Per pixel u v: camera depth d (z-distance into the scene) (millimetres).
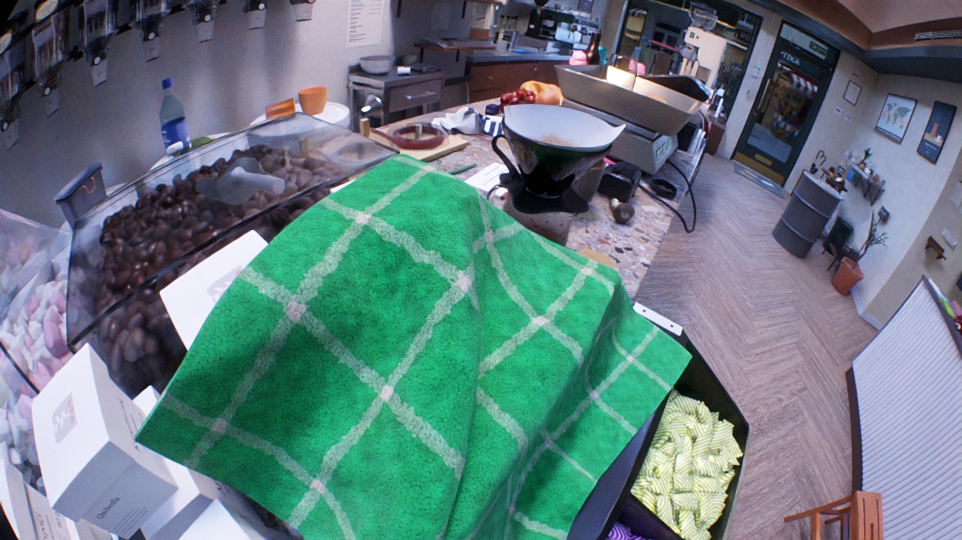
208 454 105
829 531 856
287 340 132
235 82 951
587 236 508
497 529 177
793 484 1078
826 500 989
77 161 445
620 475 260
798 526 911
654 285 1992
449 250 185
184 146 667
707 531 310
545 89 963
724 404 413
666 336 389
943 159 1265
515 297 240
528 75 2696
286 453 138
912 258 1700
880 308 2064
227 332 108
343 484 136
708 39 2041
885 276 1984
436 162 610
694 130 905
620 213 539
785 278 2384
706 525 316
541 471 245
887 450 895
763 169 4535
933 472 505
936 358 805
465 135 734
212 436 105
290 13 974
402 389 154
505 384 195
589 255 474
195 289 125
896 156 2107
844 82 3031
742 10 3510
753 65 3782
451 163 616
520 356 212
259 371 121
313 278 144
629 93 639
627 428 293
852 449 1194
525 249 276
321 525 130
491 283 235
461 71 2087
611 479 257
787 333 1869
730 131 4510
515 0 2767
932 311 944
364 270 173
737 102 4220
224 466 113
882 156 2425
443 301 172
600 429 289
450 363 156
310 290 141
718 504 328
